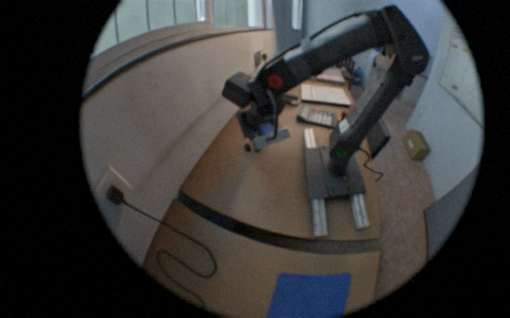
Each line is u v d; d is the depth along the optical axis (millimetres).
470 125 388
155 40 227
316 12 2341
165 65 251
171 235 211
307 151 452
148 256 115
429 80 1122
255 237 757
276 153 490
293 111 701
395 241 562
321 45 173
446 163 707
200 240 229
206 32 417
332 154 312
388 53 169
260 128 331
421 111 1350
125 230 95
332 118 633
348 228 270
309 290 139
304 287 148
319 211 301
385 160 1276
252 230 801
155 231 201
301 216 313
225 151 488
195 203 428
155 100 246
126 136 167
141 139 213
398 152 1348
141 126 212
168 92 285
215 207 318
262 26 901
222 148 499
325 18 2384
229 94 265
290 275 179
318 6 2229
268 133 310
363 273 150
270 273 184
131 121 180
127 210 131
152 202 226
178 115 339
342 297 102
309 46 179
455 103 637
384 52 181
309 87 882
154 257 125
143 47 193
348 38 154
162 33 240
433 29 1302
